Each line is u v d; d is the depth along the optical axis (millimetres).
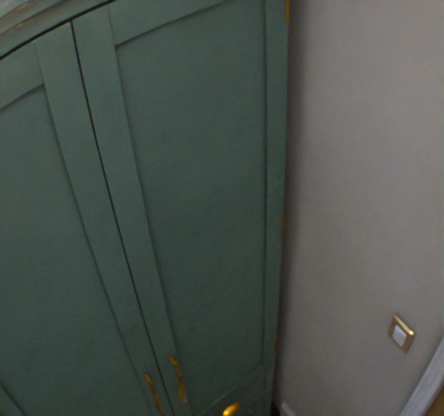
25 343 880
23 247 774
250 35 895
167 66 804
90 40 672
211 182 1031
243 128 1015
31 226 767
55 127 704
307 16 991
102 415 1195
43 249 809
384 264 1079
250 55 922
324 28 958
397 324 1092
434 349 981
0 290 777
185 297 1176
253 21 882
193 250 1105
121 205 880
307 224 1350
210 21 815
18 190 716
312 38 1009
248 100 983
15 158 685
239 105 972
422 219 898
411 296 1016
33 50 612
